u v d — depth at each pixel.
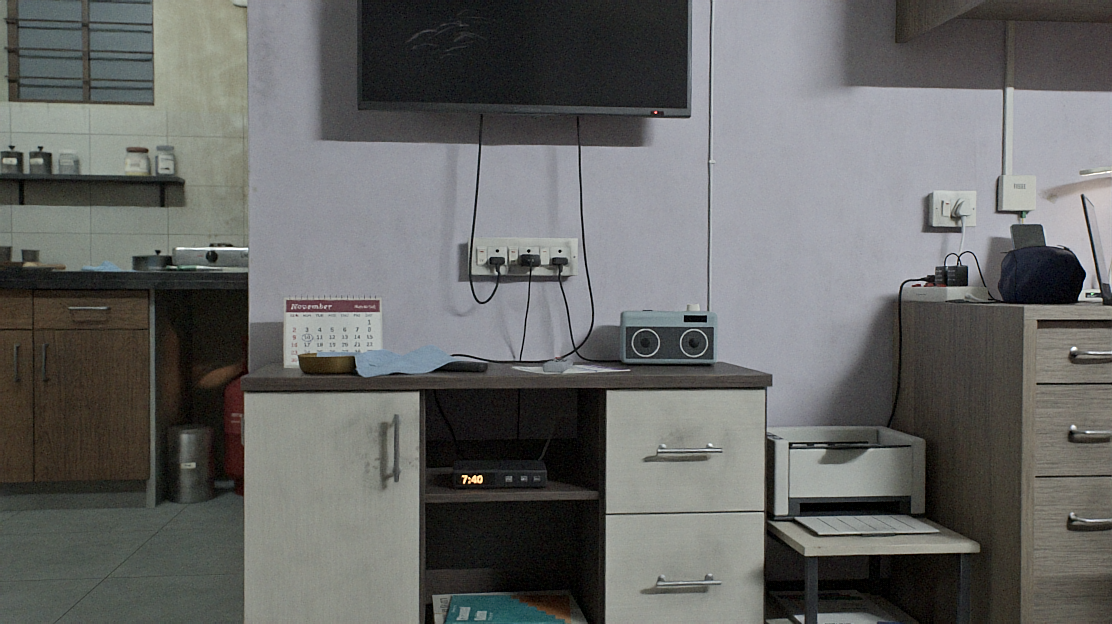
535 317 2.373
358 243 2.325
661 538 2.055
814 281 2.445
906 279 2.470
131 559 3.001
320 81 2.308
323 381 1.959
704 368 2.196
